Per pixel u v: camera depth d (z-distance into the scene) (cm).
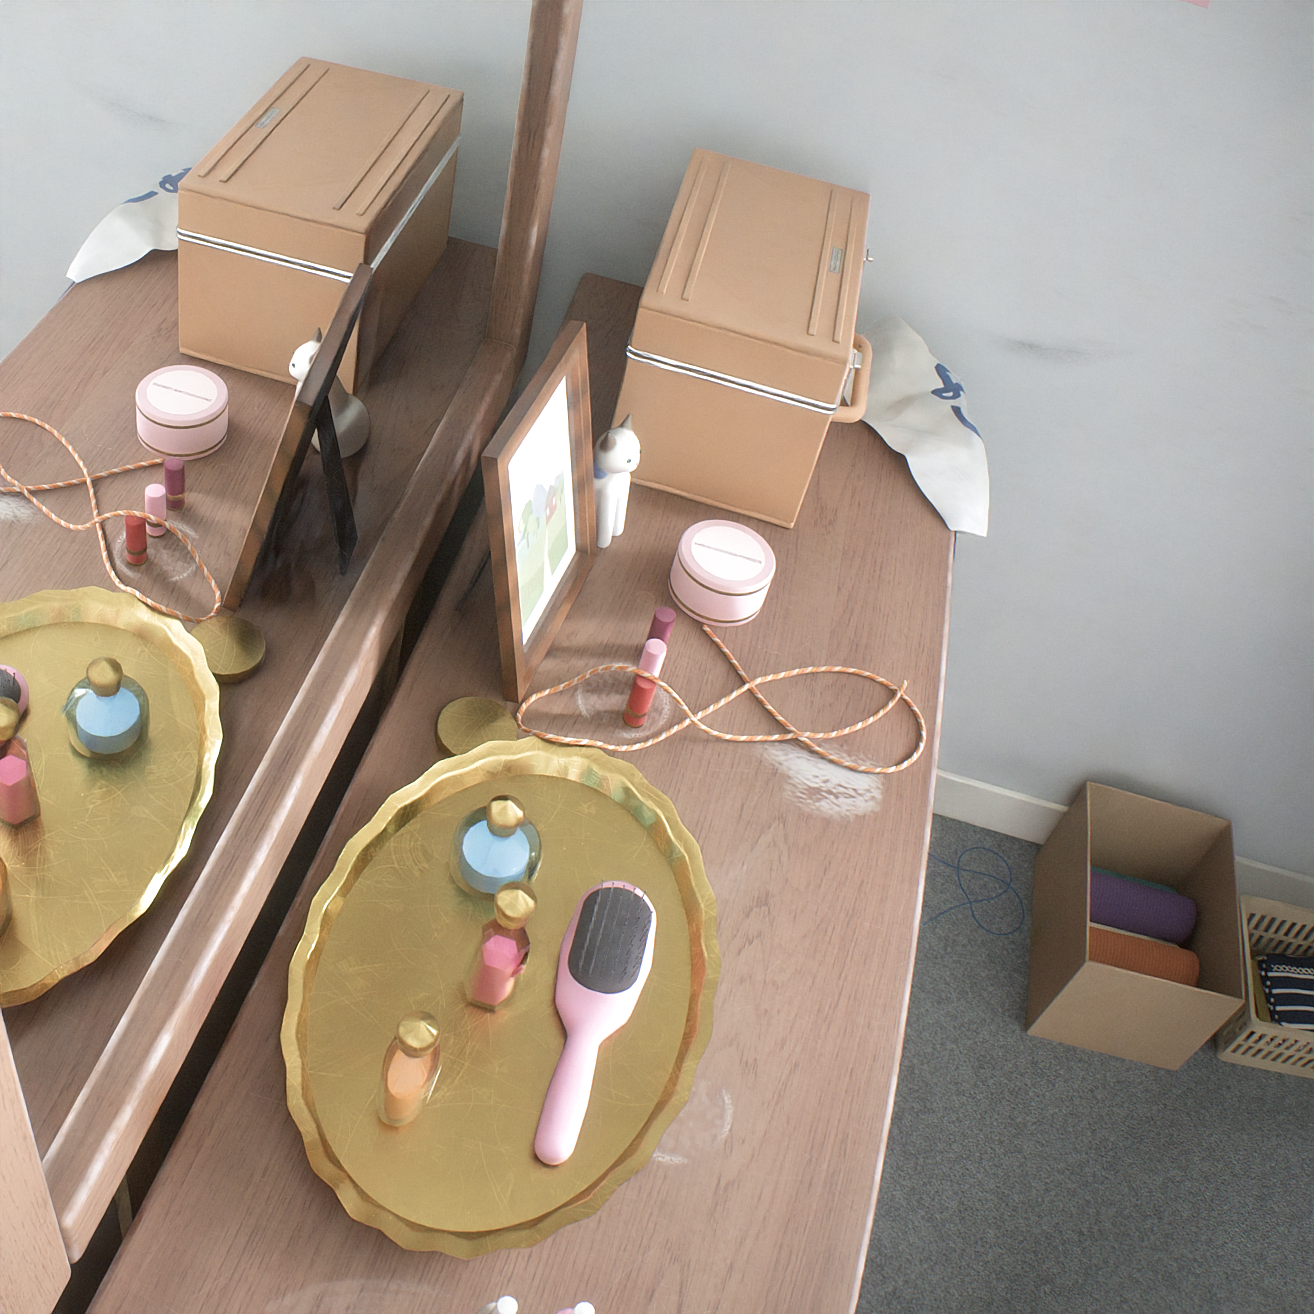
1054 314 155.9
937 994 184.2
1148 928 181.2
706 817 110.9
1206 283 145.1
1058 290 153.9
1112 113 139.3
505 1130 90.3
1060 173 145.9
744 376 128.7
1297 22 124.3
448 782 111.5
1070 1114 168.6
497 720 116.6
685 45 156.1
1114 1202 158.0
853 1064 93.9
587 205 173.6
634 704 116.1
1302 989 171.3
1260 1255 149.5
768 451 132.5
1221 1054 172.3
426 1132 90.2
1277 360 146.1
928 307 162.5
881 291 163.9
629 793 110.8
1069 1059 175.0
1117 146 141.1
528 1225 84.2
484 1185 87.2
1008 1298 149.5
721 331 127.0
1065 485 168.1
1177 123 136.5
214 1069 93.9
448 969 99.9
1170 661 176.0
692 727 117.9
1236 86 131.2
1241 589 165.0
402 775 113.7
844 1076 93.2
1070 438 164.1
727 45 154.0
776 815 111.0
